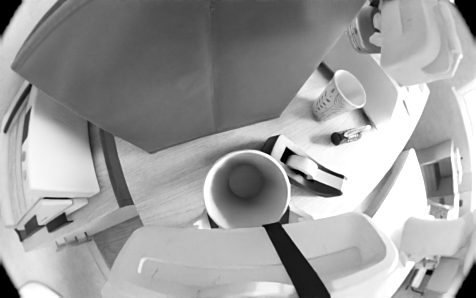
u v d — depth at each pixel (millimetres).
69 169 189
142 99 124
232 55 116
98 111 106
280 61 140
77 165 218
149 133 193
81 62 55
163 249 92
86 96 83
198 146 291
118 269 66
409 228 253
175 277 71
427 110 725
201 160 286
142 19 55
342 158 316
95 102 94
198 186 276
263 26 91
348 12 80
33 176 93
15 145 109
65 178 171
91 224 305
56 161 158
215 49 104
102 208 267
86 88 76
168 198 265
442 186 584
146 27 62
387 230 268
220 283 69
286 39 110
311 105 336
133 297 50
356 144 329
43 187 110
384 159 332
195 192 273
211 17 75
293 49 125
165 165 278
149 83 109
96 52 57
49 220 176
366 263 56
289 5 73
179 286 63
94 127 304
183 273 75
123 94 106
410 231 243
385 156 335
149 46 75
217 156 291
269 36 104
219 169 166
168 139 241
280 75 169
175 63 101
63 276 306
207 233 110
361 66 368
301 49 127
